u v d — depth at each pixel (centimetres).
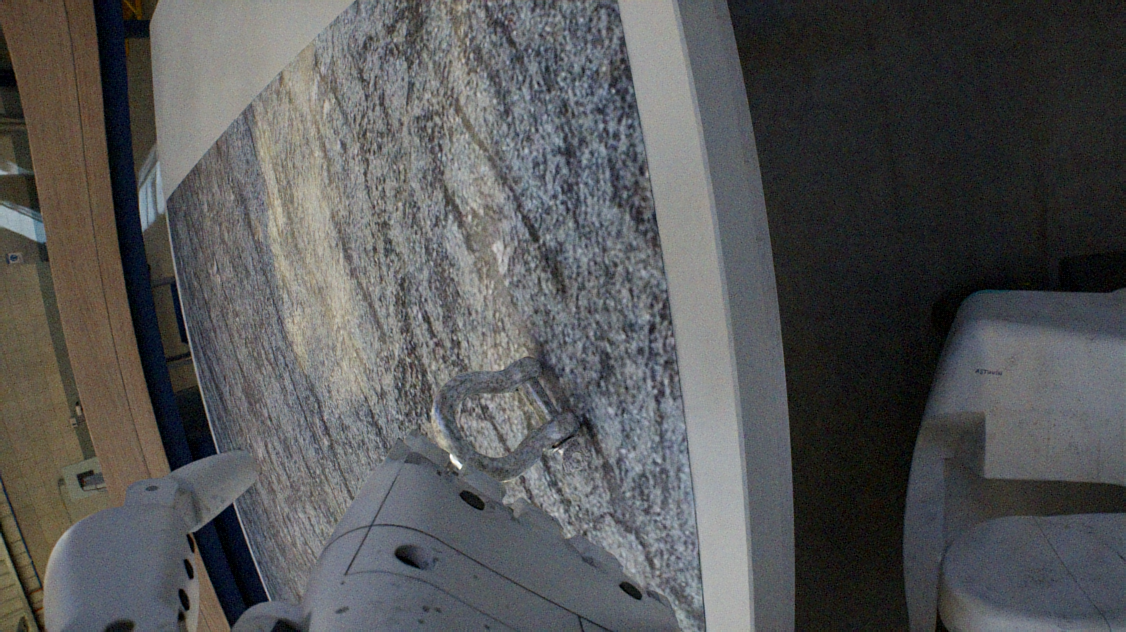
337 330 41.0
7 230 777.8
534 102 24.1
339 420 44.3
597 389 25.2
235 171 50.6
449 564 8.1
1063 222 65.0
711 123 20.1
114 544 7.5
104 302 78.0
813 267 94.2
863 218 86.6
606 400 25.0
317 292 42.1
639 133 21.1
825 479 99.9
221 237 57.1
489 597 7.9
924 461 57.7
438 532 8.8
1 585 762.9
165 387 88.8
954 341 49.8
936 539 57.7
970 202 74.2
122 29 79.6
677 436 22.9
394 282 34.3
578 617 8.9
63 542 7.3
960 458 53.7
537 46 23.3
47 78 69.4
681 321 21.8
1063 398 42.0
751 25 90.9
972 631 34.4
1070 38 59.2
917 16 72.2
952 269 78.3
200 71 55.4
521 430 29.3
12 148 559.6
